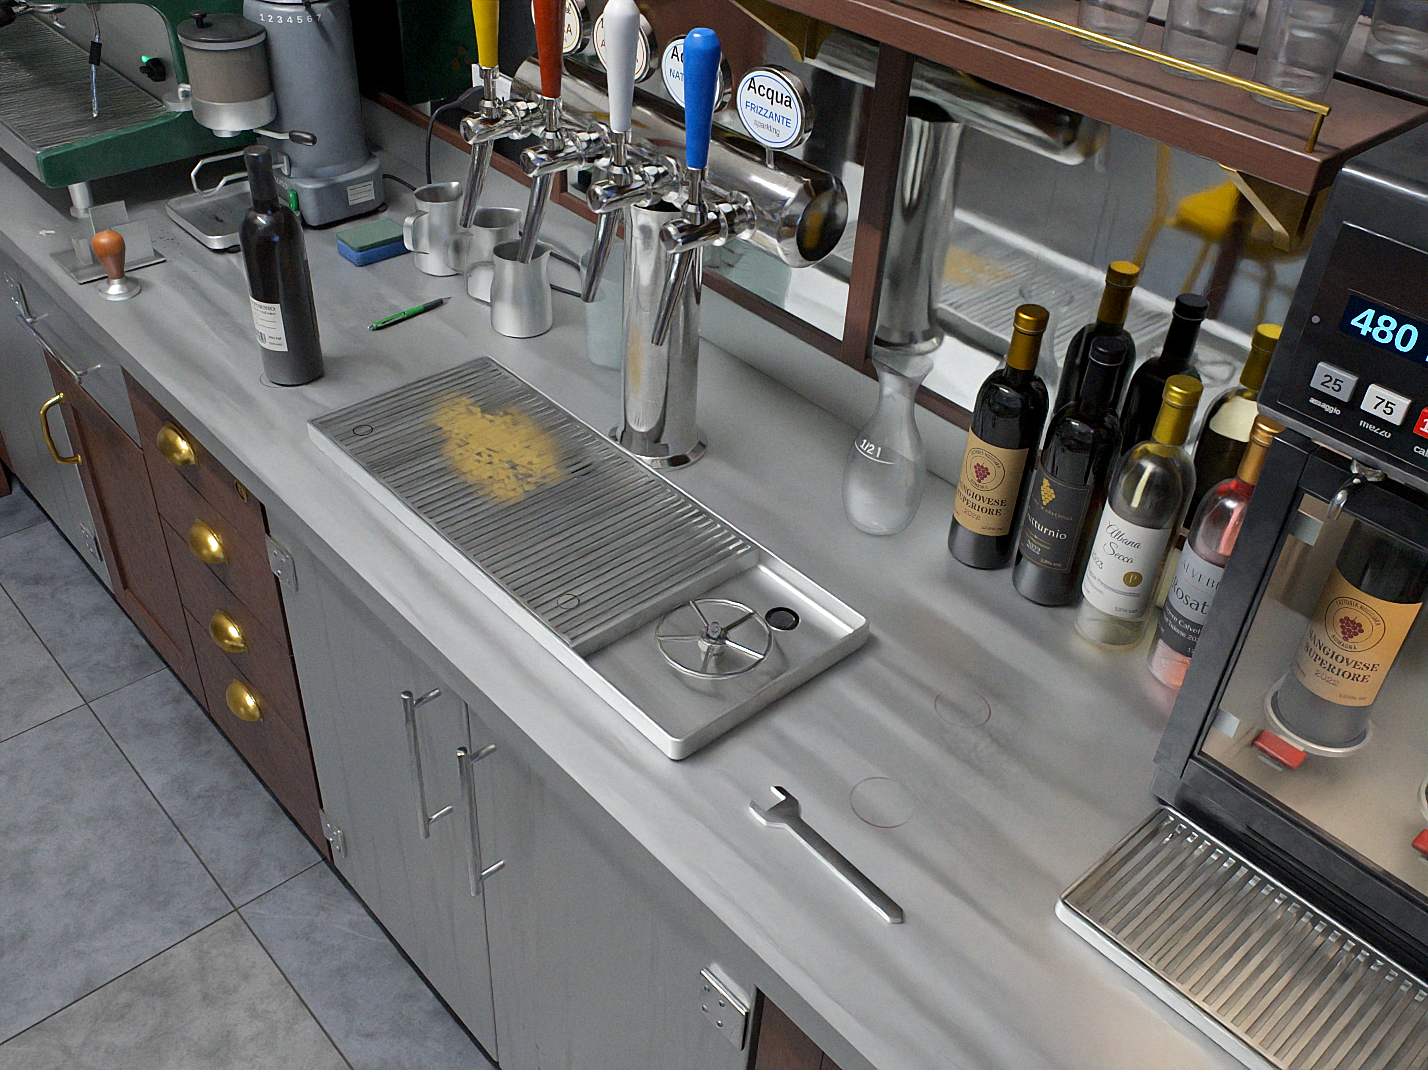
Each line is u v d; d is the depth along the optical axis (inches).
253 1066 74.78
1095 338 49.44
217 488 68.70
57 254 75.40
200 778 91.31
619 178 50.25
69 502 98.58
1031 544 54.09
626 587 53.30
